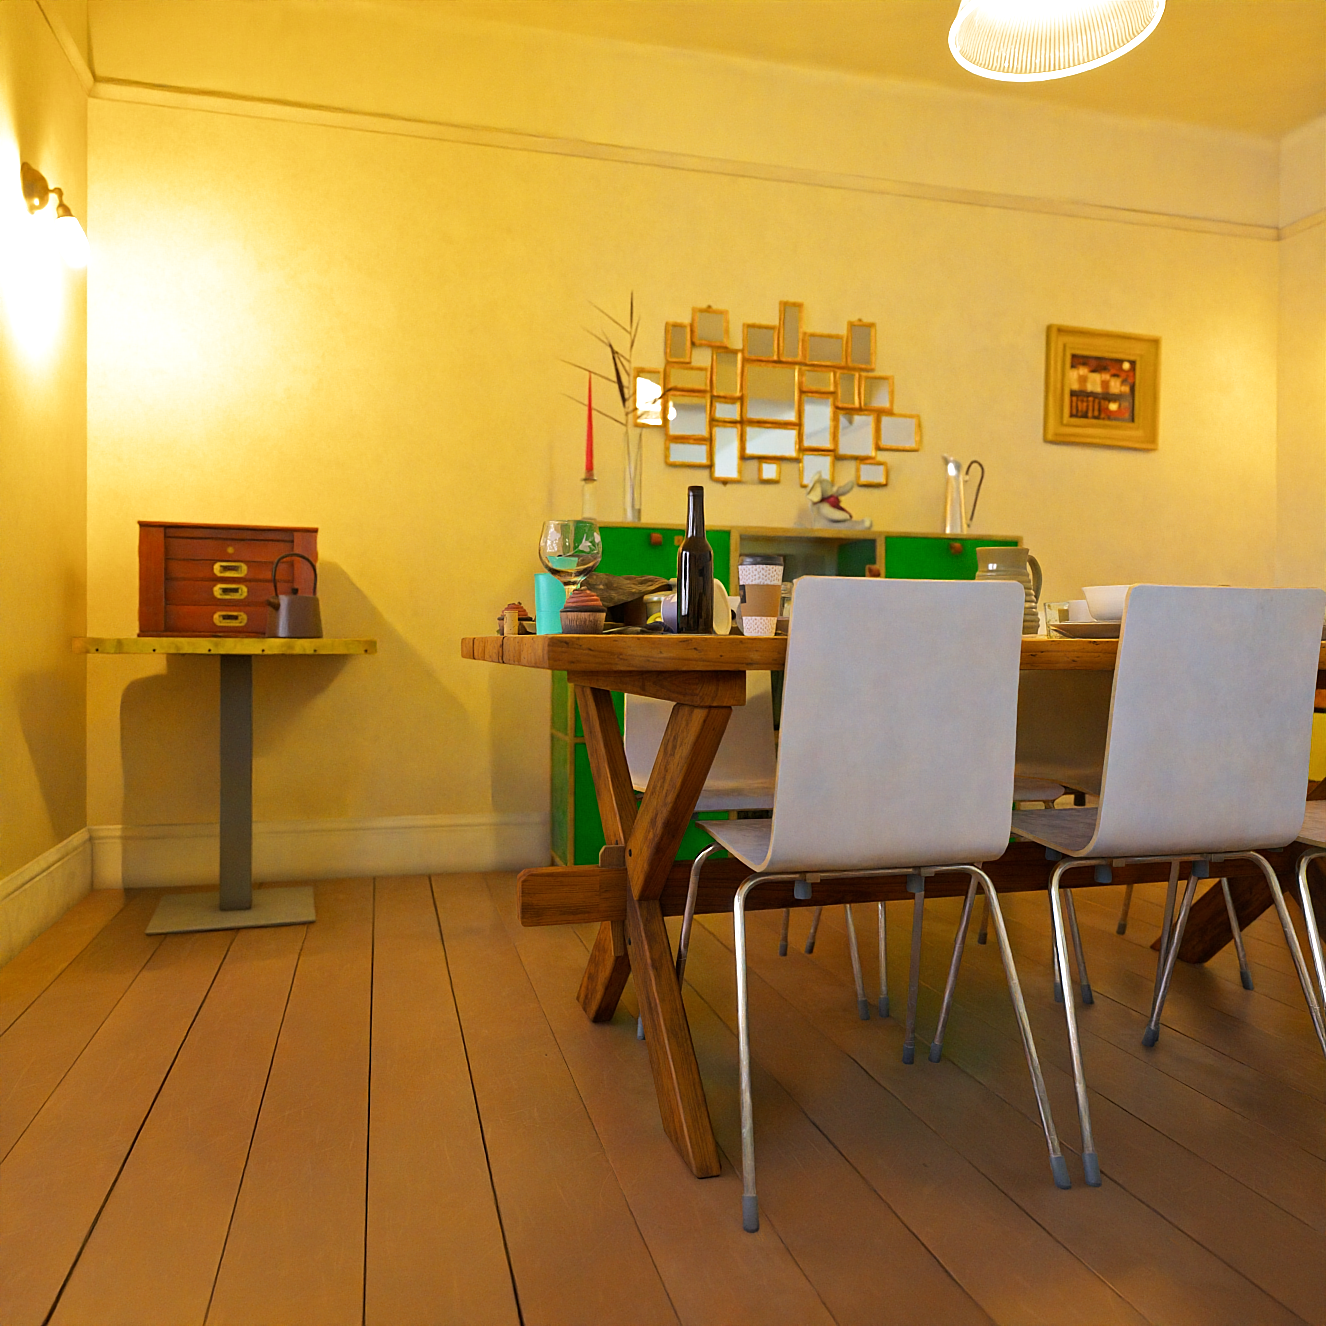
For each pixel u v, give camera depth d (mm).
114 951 2566
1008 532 3972
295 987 2309
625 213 3597
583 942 2670
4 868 2506
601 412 3415
